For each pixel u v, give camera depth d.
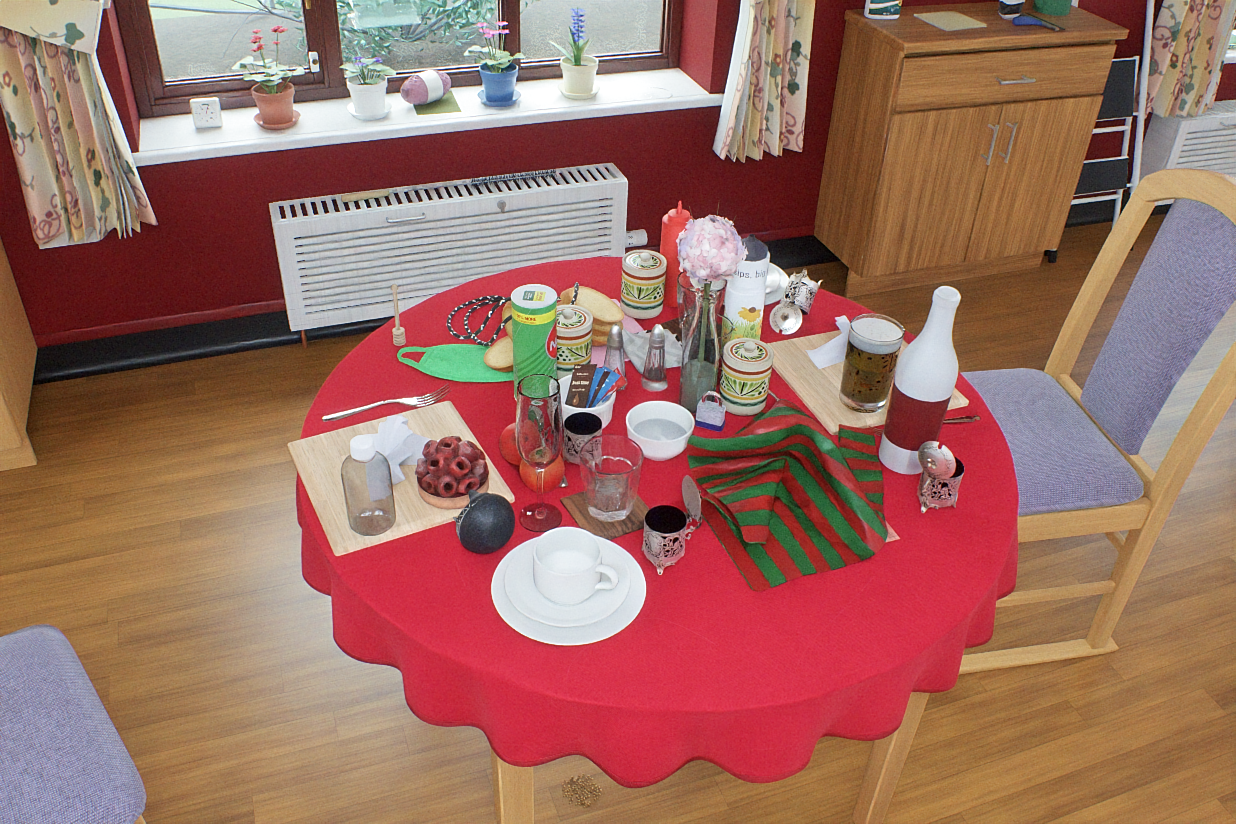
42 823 1.316
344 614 1.330
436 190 3.010
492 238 3.005
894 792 1.952
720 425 1.569
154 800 1.880
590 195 3.033
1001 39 2.959
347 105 2.955
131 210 2.641
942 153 3.144
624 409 1.616
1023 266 3.627
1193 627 2.308
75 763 1.385
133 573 2.332
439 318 1.808
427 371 1.670
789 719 1.195
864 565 1.361
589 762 1.986
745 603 1.300
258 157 2.779
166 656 2.148
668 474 1.495
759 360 1.564
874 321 1.580
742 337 1.687
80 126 2.468
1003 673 2.190
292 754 1.974
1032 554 2.484
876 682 1.230
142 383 2.914
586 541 1.294
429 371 1.669
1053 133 3.246
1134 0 3.453
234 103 2.908
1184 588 2.406
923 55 3.242
